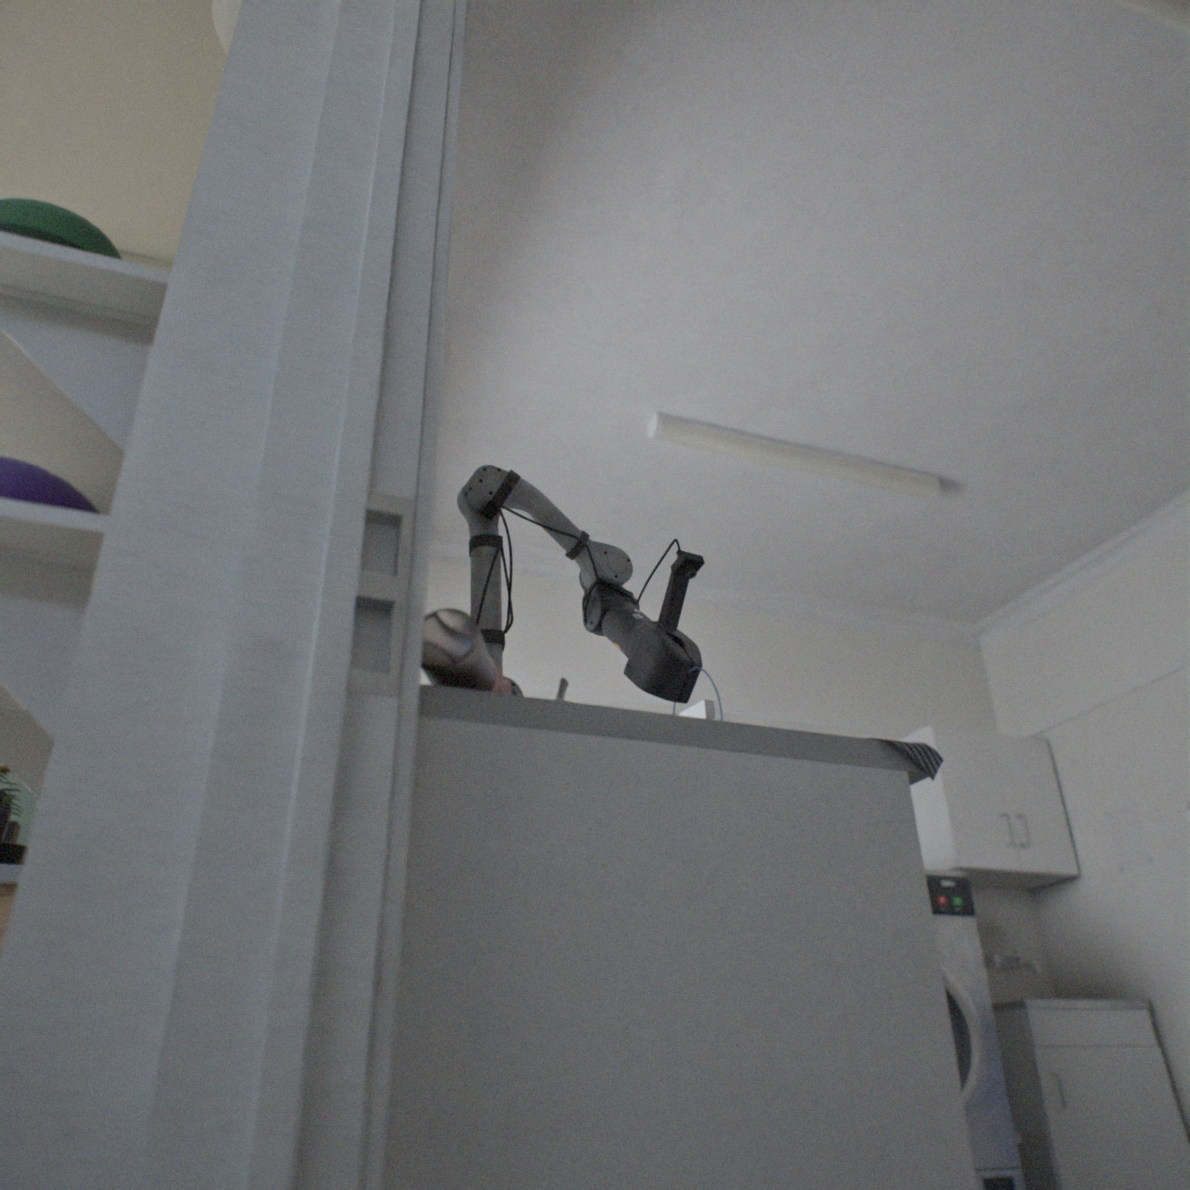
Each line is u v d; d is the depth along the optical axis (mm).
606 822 928
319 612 818
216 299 960
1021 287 2929
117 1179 628
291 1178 634
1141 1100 3582
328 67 1139
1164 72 2323
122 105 2184
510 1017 818
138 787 737
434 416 974
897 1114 902
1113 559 4313
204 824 724
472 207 2635
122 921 694
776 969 923
